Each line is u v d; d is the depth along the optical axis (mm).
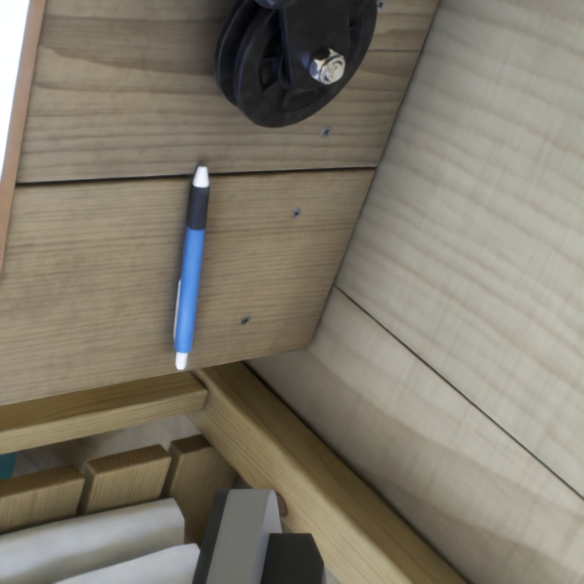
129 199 638
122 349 704
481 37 699
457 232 729
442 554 765
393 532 765
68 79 566
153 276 685
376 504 785
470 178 717
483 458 732
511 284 702
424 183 744
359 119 726
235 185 687
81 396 793
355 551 757
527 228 689
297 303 793
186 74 614
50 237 616
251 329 776
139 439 1007
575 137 658
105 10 557
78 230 626
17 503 752
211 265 713
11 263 608
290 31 566
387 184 767
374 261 783
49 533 769
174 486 857
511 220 697
